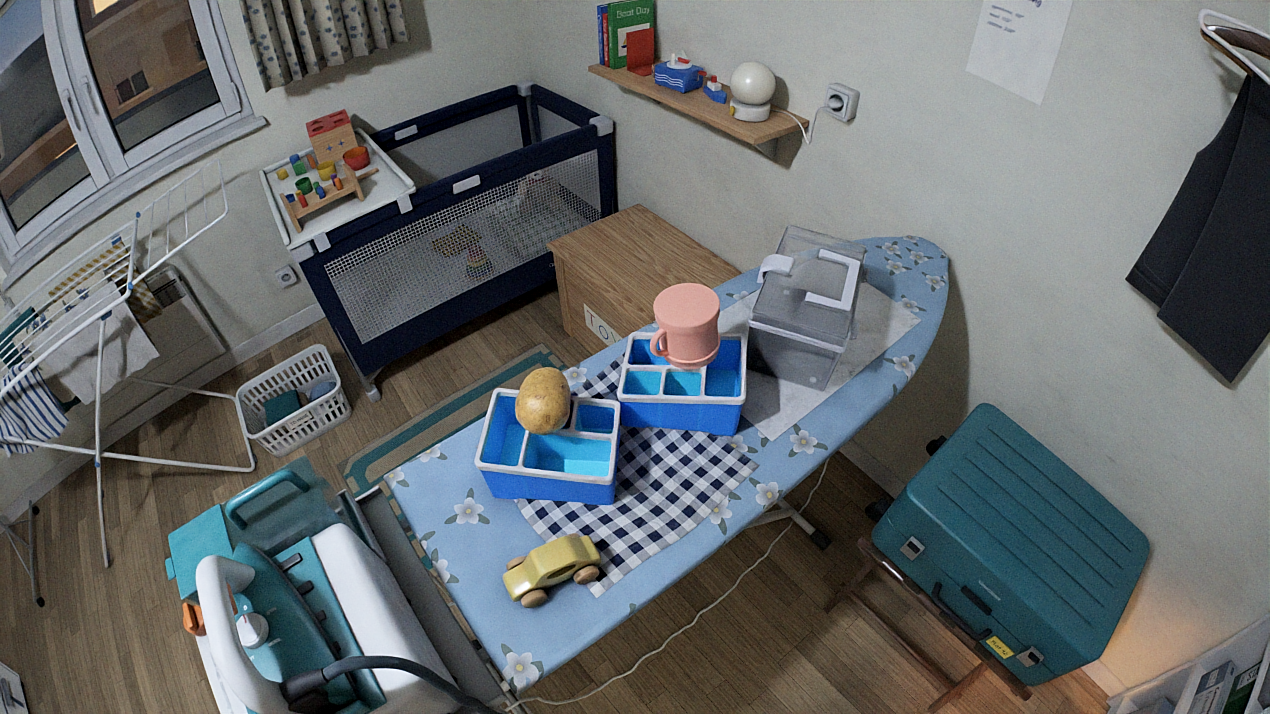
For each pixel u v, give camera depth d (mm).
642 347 900
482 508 765
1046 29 727
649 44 1501
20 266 1180
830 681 1376
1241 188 499
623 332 1818
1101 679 1232
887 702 1322
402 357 2173
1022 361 1139
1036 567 869
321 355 2188
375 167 1705
